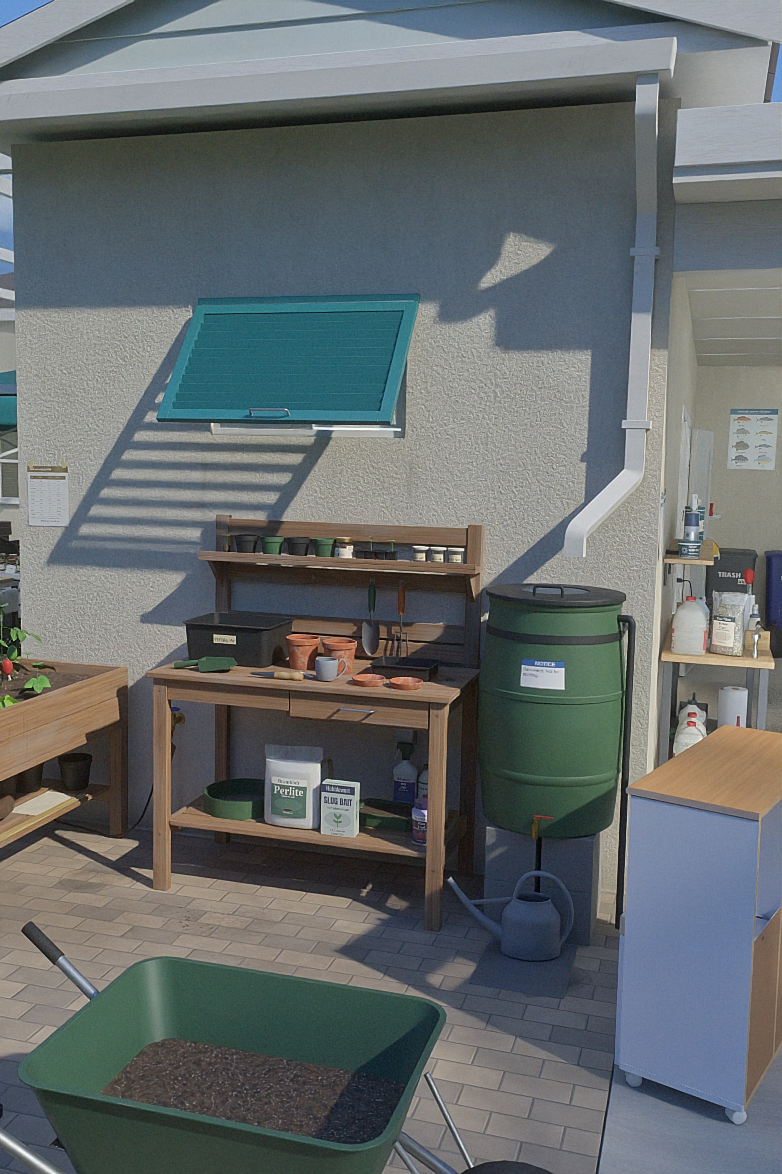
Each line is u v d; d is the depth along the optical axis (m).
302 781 4.200
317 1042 2.476
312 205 4.485
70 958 3.739
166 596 4.864
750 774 3.106
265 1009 2.523
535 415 4.306
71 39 4.445
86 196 4.777
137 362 4.788
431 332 4.394
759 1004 2.916
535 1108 2.936
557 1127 2.857
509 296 4.289
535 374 4.290
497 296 4.303
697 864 2.867
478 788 4.532
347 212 4.445
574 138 4.158
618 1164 2.716
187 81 4.144
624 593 4.005
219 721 4.796
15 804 4.629
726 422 10.710
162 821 4.292
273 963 3.729
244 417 4.245
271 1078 2.413
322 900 4.262
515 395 4.321
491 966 3.732
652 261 4.048
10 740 4.067
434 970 3.703
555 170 4.190
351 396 4.187
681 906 2.902
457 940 3.937
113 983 2.486
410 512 4.496
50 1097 2.101
